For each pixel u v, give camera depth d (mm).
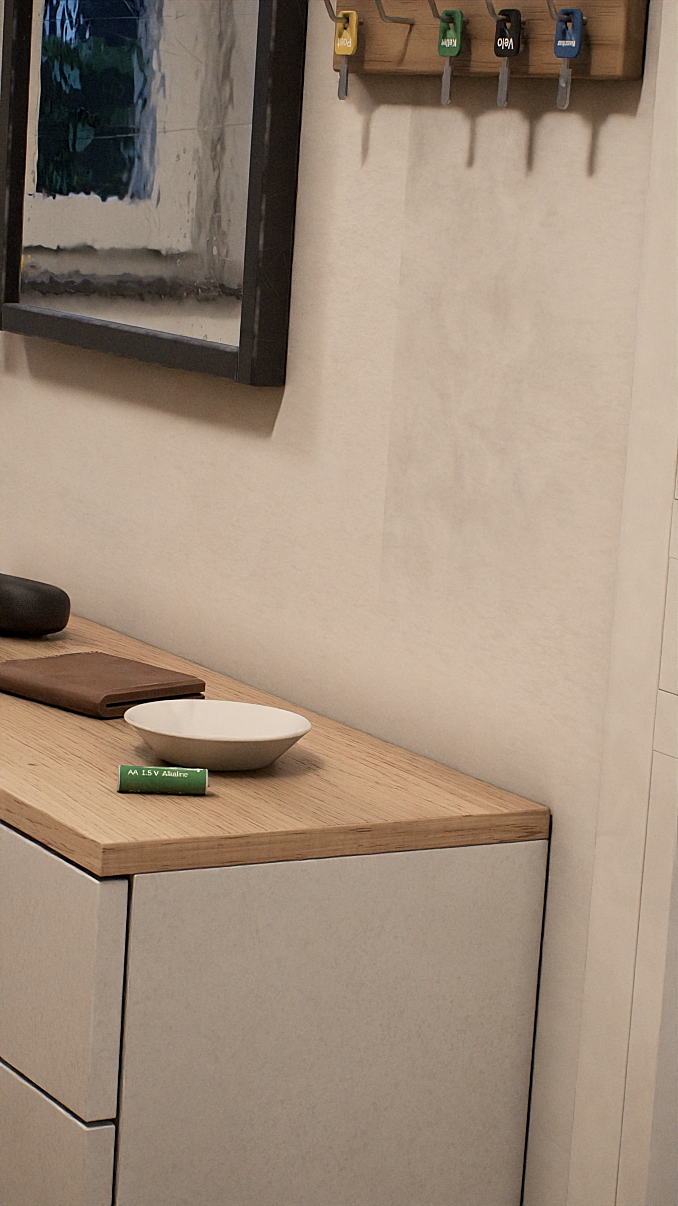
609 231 1527
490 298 1627
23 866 1529
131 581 2036
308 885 1513
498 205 1618
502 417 1620
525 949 1593
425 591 1696
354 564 1767
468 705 1659
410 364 1704
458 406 1659
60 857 1494
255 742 1600
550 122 1571
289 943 1513
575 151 1551
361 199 1747
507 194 1609
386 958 1546
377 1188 1570
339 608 1784
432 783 1628
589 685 1554
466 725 1662
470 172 1641
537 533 1593
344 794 1586
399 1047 1561
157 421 1993
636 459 1492
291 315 1826
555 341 1573
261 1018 1512
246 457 1883
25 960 1530
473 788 1622
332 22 1771
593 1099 1542
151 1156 1492
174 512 1975
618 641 1510
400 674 1723
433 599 1689
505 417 1618
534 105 1584
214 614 1928
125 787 1553
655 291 1473
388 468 1729
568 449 1565
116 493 2052
